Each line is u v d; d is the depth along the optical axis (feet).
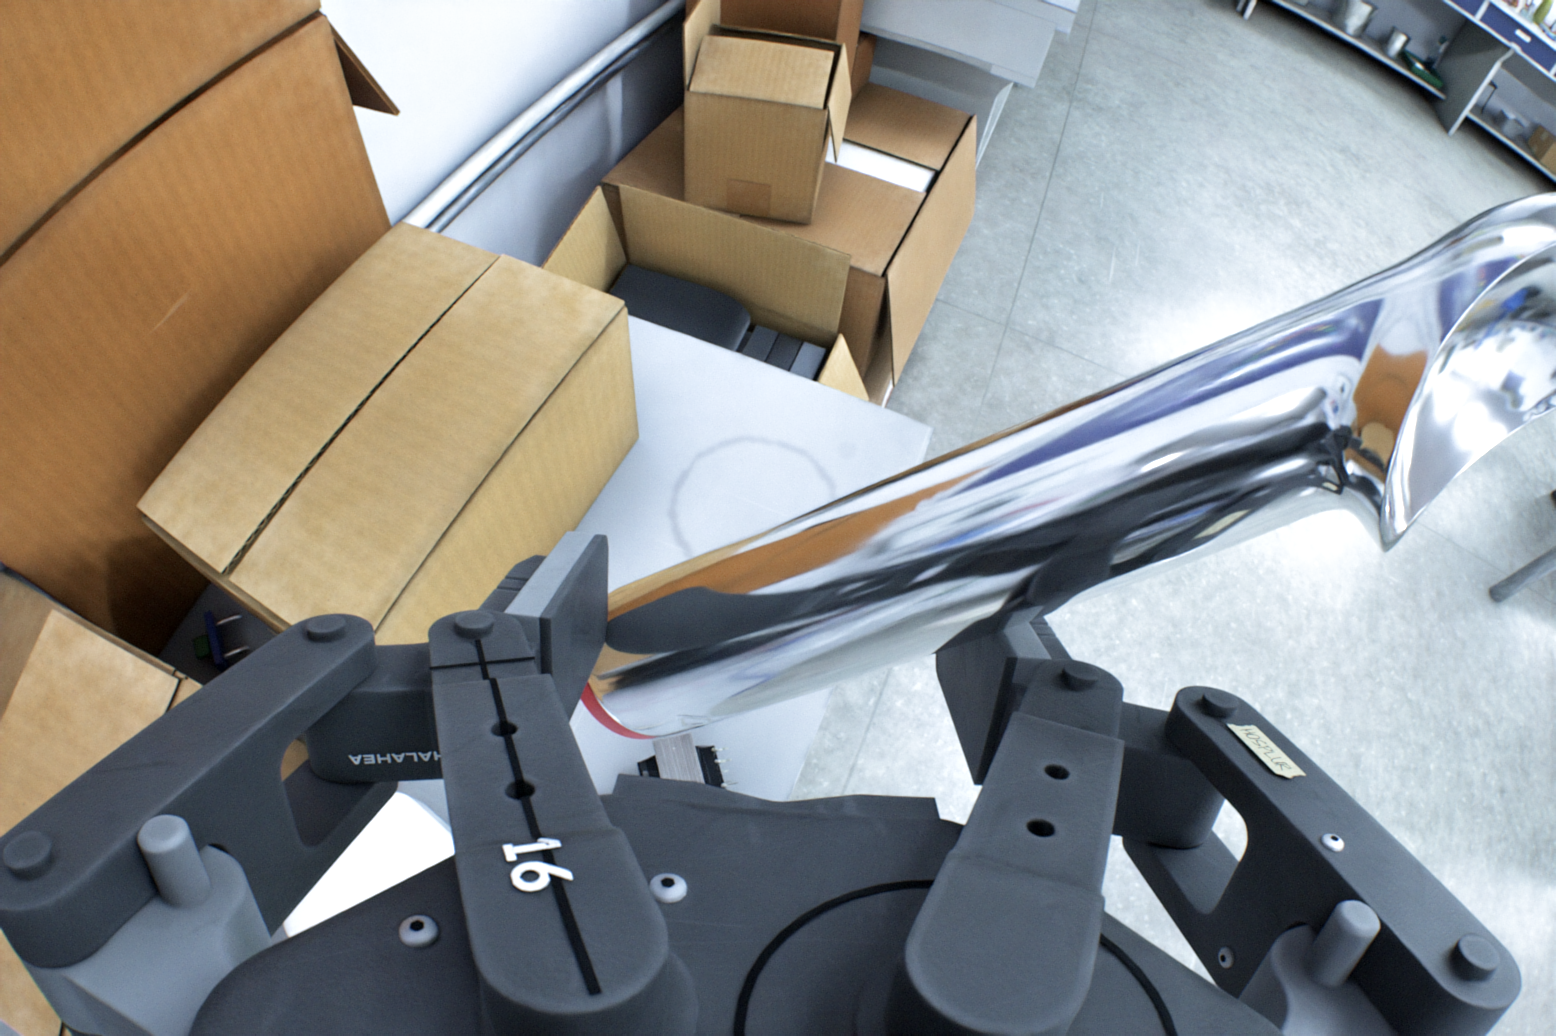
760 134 2.493
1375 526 0.218
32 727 0.591
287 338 0.941
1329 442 0.226
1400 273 0.207
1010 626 0.339
